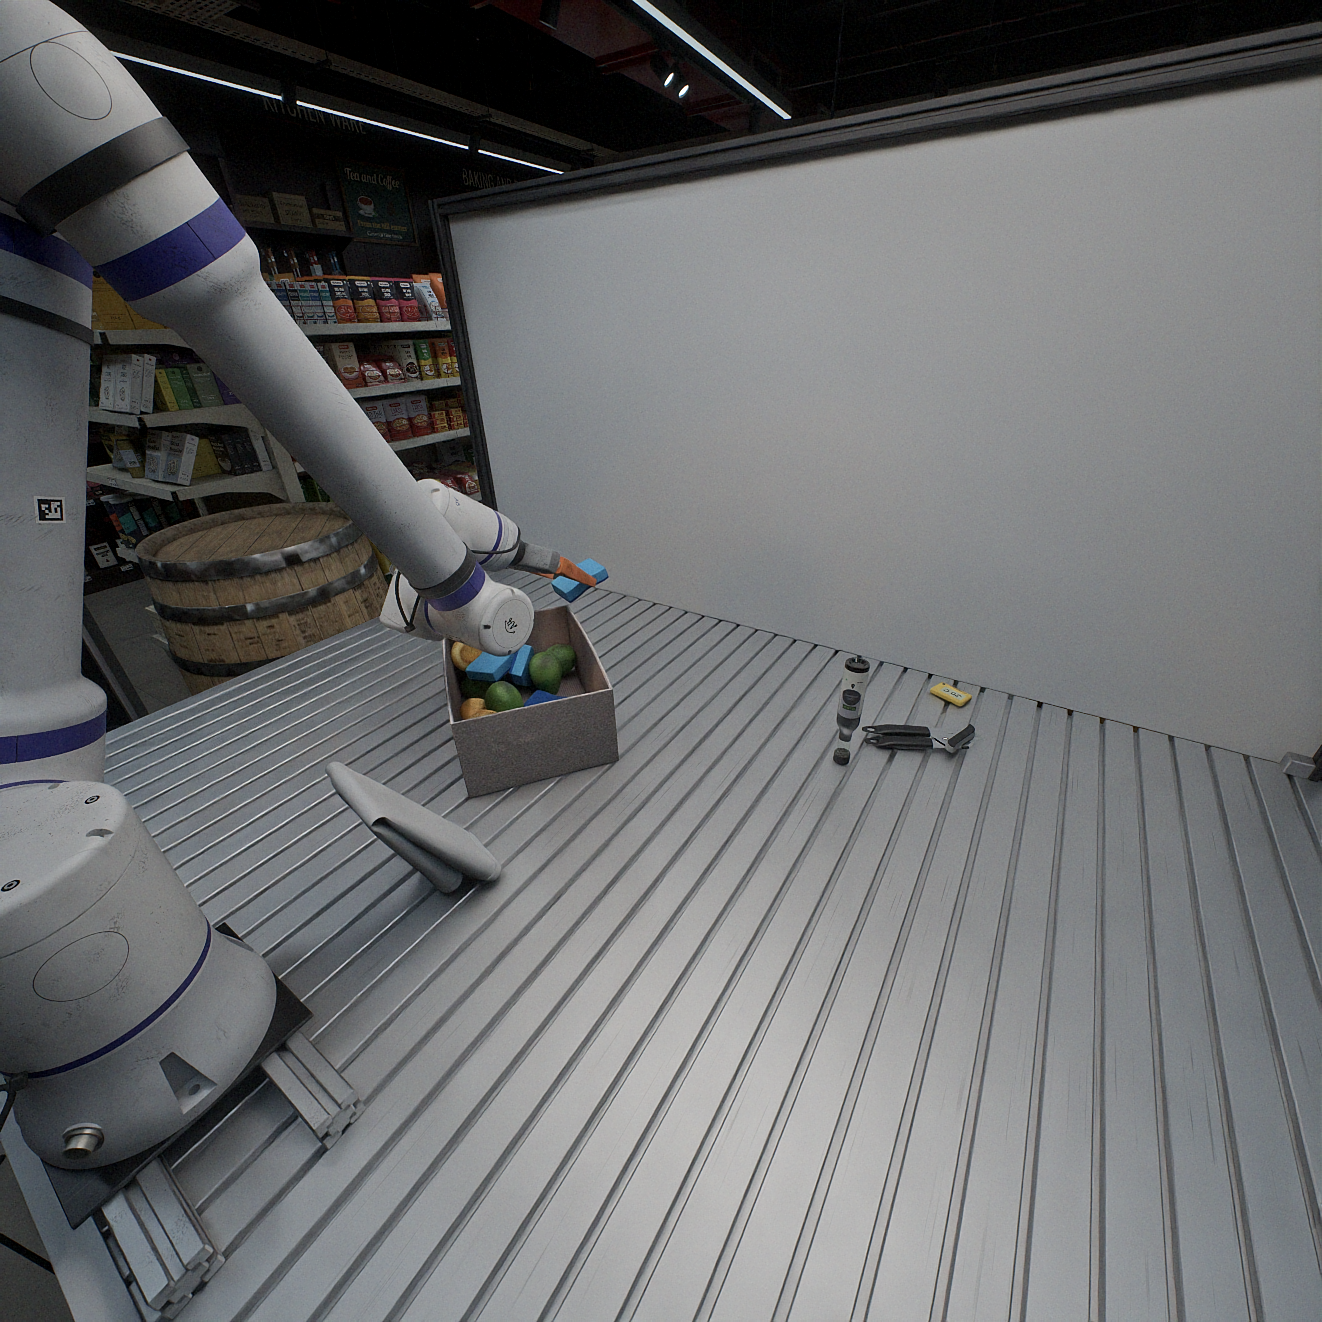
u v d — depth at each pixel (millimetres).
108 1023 466
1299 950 680
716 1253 473
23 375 477
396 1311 456
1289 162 694
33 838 445
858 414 1079
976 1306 444
